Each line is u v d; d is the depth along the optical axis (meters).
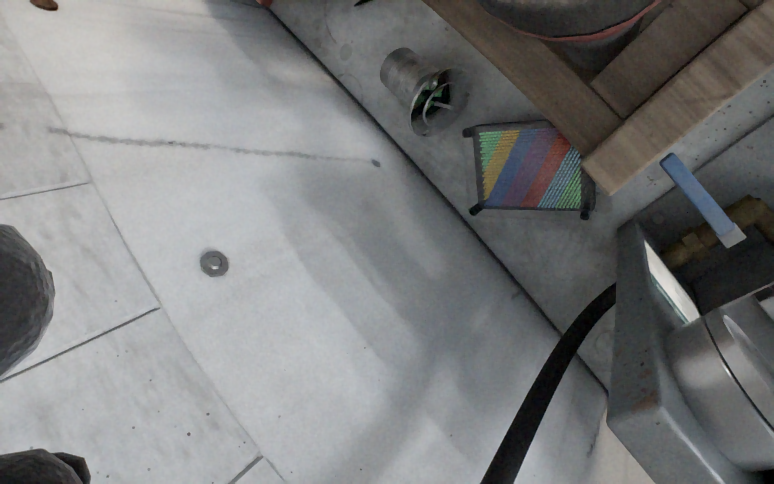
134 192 0.212
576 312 0.384
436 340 0.293
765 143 0.239
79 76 0.234
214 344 0.190
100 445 0.130
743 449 0.115
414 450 0.220
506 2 0.061
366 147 0.413
